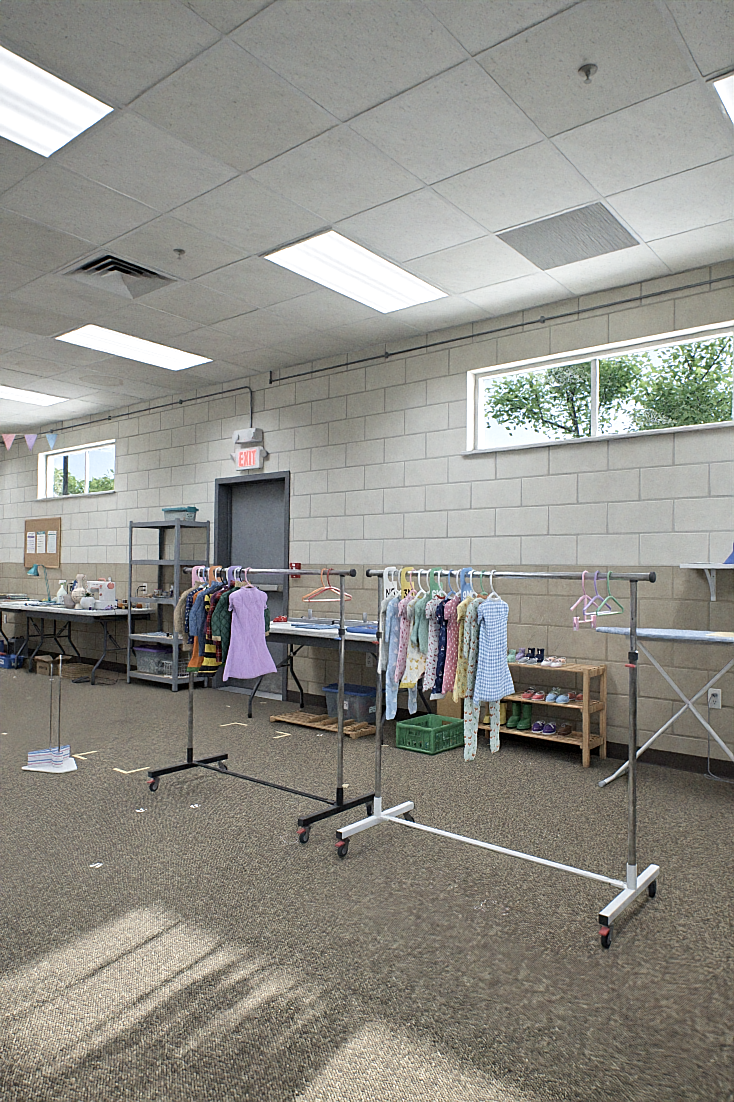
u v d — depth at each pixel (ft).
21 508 31.761
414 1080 5.442
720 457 13.821
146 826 10.727
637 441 14.823
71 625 28.871
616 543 15.056
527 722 15.544
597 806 11.891
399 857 9.677
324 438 20.362
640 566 14.738
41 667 25.807
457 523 17.521
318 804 11.827
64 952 7.192
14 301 16.330
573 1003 6.439
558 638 15.822
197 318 17.294
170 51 8.376
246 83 8.917
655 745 14.474
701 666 13.962
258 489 22.805
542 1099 5.261
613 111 9.364
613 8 7.659
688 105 9.231
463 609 9.096
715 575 13.822
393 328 17.842
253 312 16.825
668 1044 5.893
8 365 21.536
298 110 9.425
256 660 12.163
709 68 8.554
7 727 17.219
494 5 7.641
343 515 19.858
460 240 13.064
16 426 30.882
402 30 8.006
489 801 12.085
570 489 15.718
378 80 8.830
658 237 12.865
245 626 11.991
